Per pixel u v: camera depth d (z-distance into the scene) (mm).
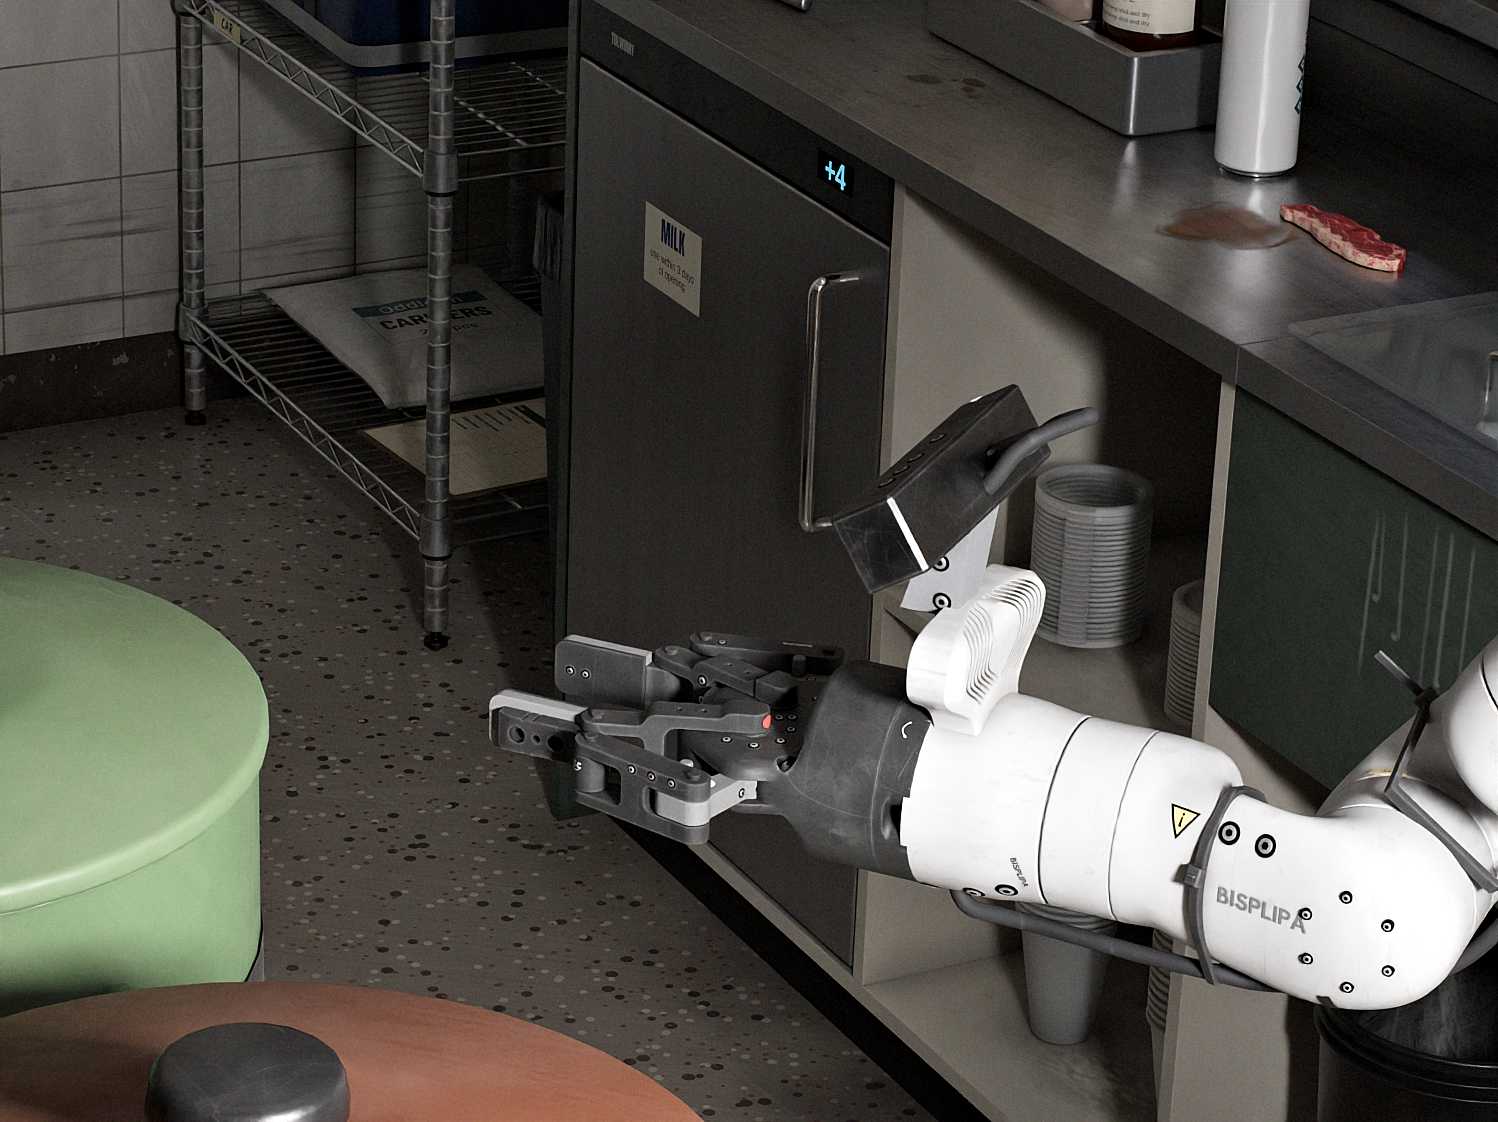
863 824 1585
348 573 4961
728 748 1603
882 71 3728
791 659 1679
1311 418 3082
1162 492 3834
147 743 1182
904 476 1527
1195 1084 3444
